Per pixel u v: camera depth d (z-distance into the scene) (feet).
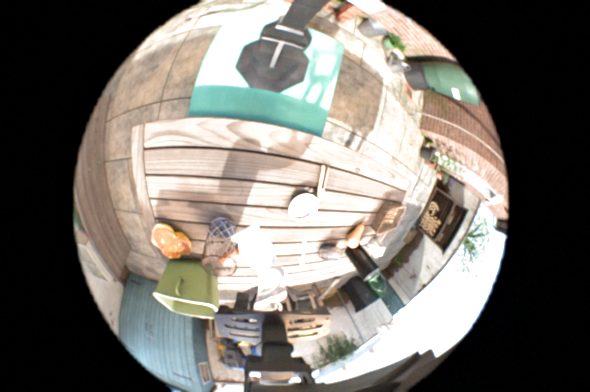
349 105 3.102
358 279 9.882
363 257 1.807
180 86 1.628
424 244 9.442
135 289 2.831
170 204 0.973
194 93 0.738
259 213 1.321
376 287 9.003
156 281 4.388
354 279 9.866
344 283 10.371
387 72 2.487
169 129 0.671
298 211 1.410
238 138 0.924
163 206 0.951
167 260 1.261
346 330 6.903
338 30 1.473
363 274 1.664
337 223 1.739
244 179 1.143
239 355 2.906
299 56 0.638
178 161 0.835
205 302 0.952
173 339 2.188
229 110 0.954
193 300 0.905
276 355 0.225
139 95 1.012
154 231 0.844
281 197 1.300
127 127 1.282
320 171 1.257
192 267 1.263
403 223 8.390
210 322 4.617
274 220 1.417
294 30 0.308
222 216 1.218
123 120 1.043
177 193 0.953
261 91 0.941
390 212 1.967
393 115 3.544
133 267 3.396
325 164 1.341
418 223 9.603
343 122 3.359
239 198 1.179
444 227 6.579
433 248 8.206
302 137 1.059
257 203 1.258
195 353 2.270
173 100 1.754
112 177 1.539
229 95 0.876
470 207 4.129
